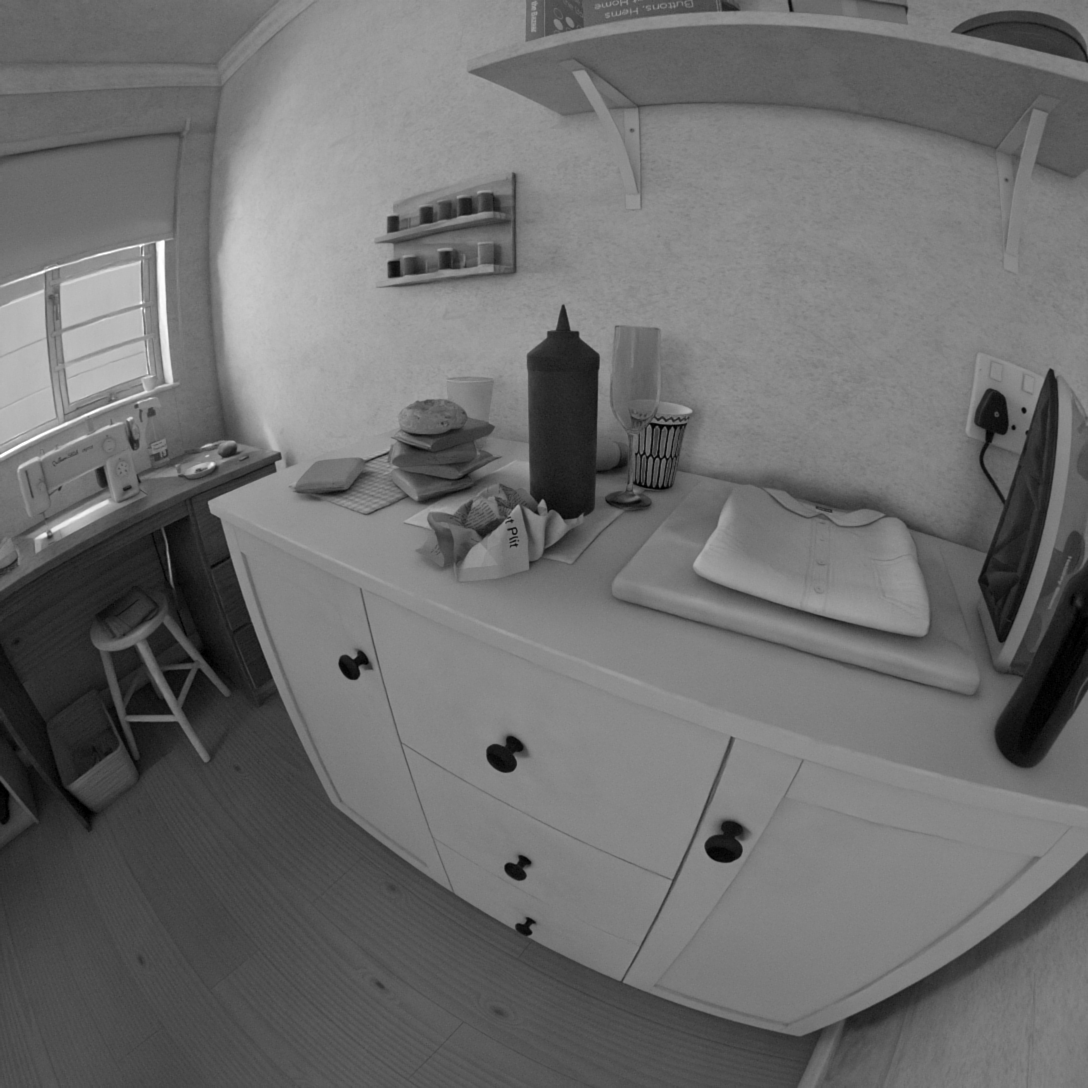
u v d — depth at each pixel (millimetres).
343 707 723
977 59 133
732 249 571
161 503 989
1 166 376
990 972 253
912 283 454
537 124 602
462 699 501
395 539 547
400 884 954
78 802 878
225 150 994
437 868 847
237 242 1127
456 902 925
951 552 519
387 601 500
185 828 970
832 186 448
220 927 747
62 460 809
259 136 898
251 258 1117
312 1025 593
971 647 320
